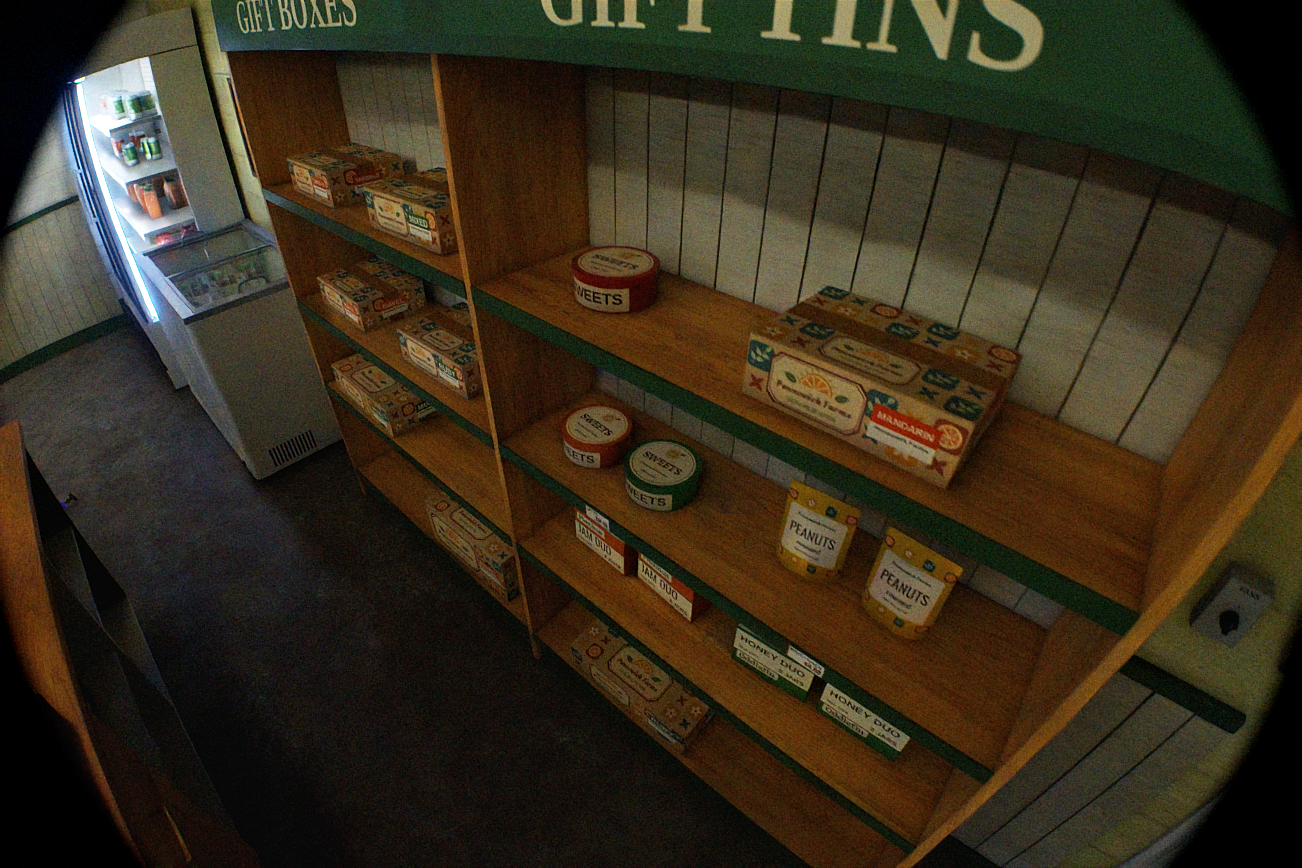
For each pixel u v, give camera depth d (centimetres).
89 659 137.1
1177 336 69.4
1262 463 43.1
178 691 179.4
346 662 194.1
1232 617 73.3
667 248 121.5
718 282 116.7
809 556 107.8
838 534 102.7
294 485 262.4
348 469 272.4
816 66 53.5
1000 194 77.2
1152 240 66.9
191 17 244.3
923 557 93.3
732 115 98.2
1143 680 90.6
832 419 79.3
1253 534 71.8
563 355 145.1
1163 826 99.9
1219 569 77.2
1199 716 86.2
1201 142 36.6
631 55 66.2
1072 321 77.9
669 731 157.1
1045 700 76.5
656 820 159.0
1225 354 66.1
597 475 132.0
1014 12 41.0
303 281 200.1
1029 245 77.4
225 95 261.1
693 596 136.5
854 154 87.9
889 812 108.5
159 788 99.5
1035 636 100.1
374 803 158.3
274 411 251.0
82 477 259.4
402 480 244.5
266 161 174.0
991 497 71.4
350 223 146.9
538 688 190.4
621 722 178.4
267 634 200.4
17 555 108.9
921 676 94.4
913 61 47.8
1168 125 37.6
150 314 290.5
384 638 202.5
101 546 226.2
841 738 120.9
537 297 113.0
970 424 66.2
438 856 148.4
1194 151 37.2
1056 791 115.1
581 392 156.5
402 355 171.5
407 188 136.0
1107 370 77.3
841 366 75.3
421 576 224.9
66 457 270.5
